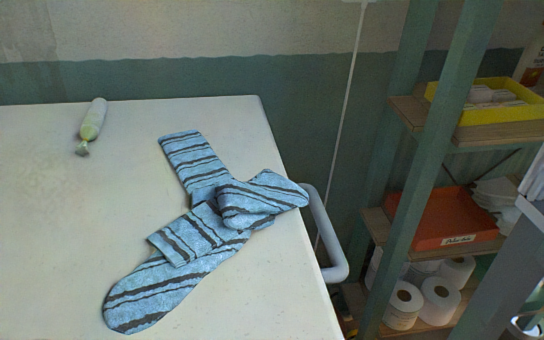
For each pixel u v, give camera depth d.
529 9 0.896
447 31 0.893
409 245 0.945
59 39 0.761
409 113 0.822
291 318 0.419
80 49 0.779
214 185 0.549
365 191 1.085
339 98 0.950
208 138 0.682
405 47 0.827
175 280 0.438
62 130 0.682
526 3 0.886
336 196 1.148
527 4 0.887
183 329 0.404
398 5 0.837
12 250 0.475
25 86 0.804
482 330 0.687
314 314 0.424
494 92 0.877
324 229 0.560
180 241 0.473
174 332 0.401
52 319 0.407
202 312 0.420
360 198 1.170
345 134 1.018
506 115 0.798
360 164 1.089
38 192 0.557
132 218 0.525
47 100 0.829
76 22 0.748
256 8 0.790
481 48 0.654
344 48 0.874
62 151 0.635
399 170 1.129
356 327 1.357
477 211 1.054
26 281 0.441
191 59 0.829
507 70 0.986
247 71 0.867
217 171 0.595
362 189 1.149
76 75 0.808
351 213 1.203
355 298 1.247
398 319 1.132
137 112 0.741
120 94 0.849
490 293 0.658
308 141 1.011
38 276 0.447
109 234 0.501
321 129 0.995
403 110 0.831
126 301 0.416
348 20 0.838
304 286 0.452
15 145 0.642
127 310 0.408
